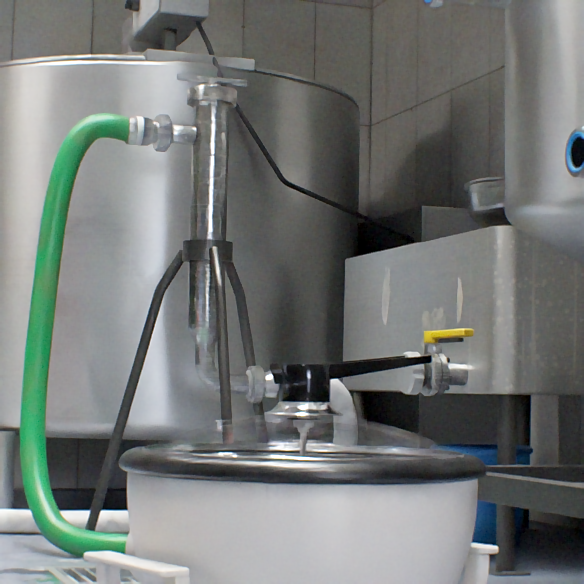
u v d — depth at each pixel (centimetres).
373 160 462.6
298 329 336.2
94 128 284.1
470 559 183.7
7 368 323.0
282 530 155.6
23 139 326.1
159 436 319.5
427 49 425.0
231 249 291.1
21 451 274.3
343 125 355.6
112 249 319.5
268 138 332.5
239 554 156.9
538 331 252.1
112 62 322.9
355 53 466.2
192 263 289.9
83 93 322.8
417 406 346.8
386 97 454.3
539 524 346.4
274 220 332.5
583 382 254.4
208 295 288.1
